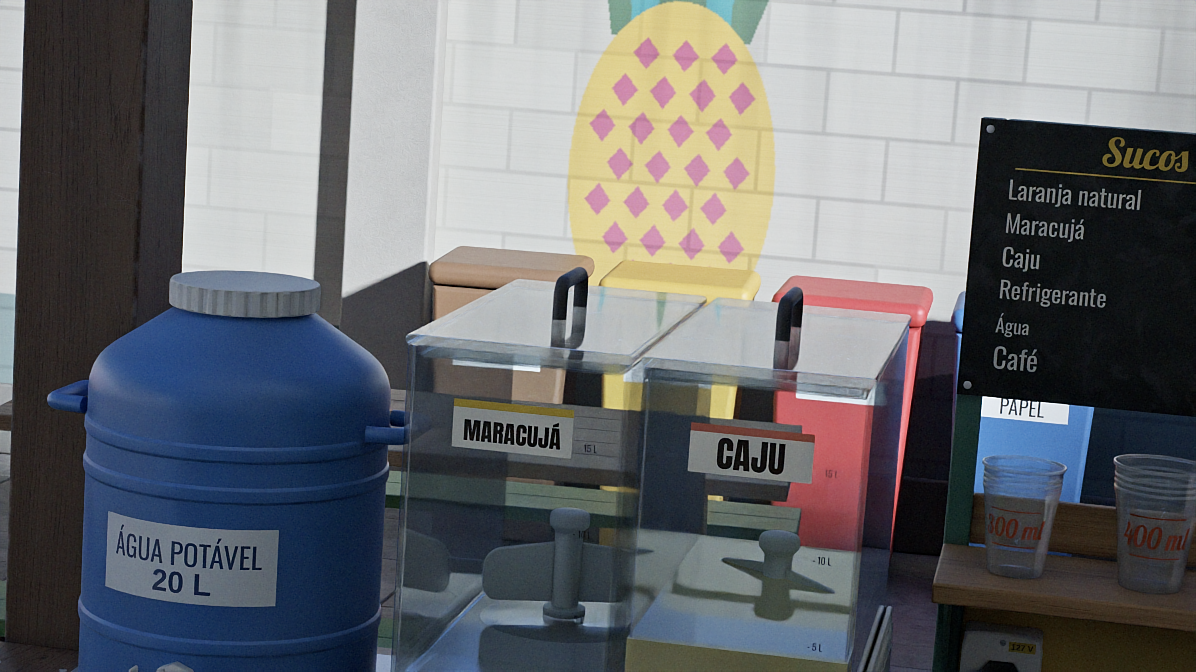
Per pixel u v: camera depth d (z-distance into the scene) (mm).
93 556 2252
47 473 2683
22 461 2687
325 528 2223
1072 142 2354
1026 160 2364
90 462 2251
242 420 2171
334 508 2227
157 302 2699
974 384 2403
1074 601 2248
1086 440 7027
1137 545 2274
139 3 2590
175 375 2182
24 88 2628
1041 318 2382
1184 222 2344
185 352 2203
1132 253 2357
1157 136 2338
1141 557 2274
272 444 2181
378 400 2264
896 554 7754
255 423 2173
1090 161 2353
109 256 2635
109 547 2227
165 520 2189
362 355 2289
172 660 2206
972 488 2423
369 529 2277
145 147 2621
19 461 2687
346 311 7941
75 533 2686
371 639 2313
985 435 7071
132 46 2598
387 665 2481
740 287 7169
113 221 2629
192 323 2234
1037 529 2293
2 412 5208
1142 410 2376
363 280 7916
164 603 2200
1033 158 2363
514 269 7266
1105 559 7662
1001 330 2391
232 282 2272
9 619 2715
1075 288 2372
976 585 2270
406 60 7791
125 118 2611
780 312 2106
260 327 2230
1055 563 2378
